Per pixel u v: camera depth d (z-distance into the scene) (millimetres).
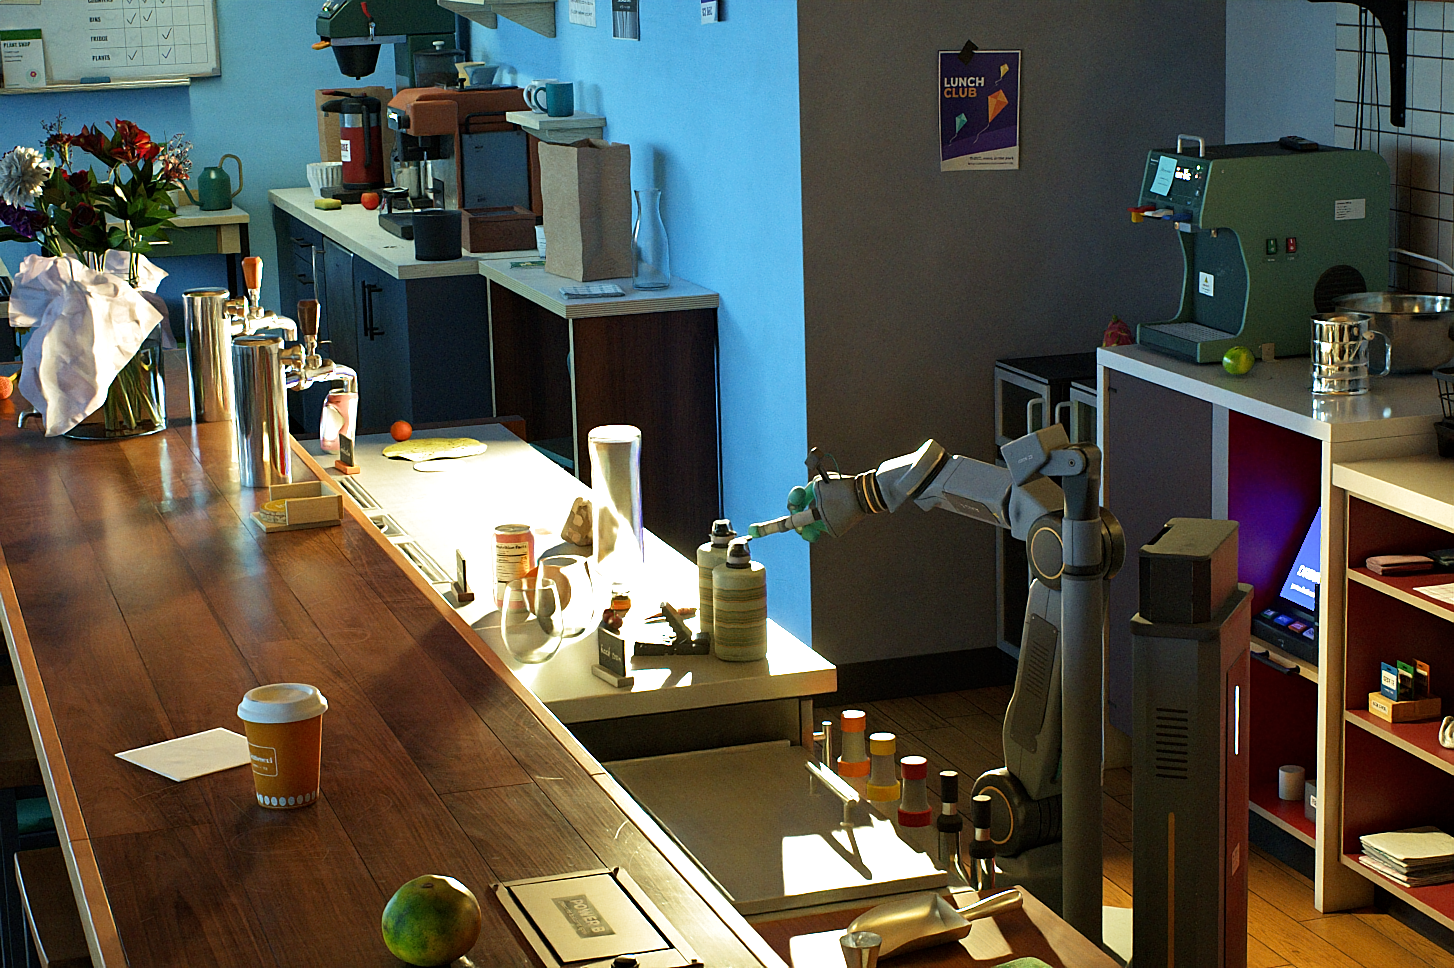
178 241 9655
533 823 2546
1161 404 5727
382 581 3479
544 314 7940
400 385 8083
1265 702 5599
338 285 8950
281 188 10162
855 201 6470
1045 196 6612
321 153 10048
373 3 9408
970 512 3788
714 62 6964
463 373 7969
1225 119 6716
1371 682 5160
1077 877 3584
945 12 6449
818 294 6486
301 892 2387
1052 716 3667
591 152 7337
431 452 5230
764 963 2194
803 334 6500
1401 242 5992
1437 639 5186
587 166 7334
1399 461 5062
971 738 6398
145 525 3842
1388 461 5065
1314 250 5726
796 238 6486
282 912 2341
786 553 6769
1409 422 5101
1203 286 5920
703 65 7054
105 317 4391
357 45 9462
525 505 4766
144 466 4254
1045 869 3750
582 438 7077
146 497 4027
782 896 3105
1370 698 5127
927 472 3832
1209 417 5529
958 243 6568
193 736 2846
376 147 9574
